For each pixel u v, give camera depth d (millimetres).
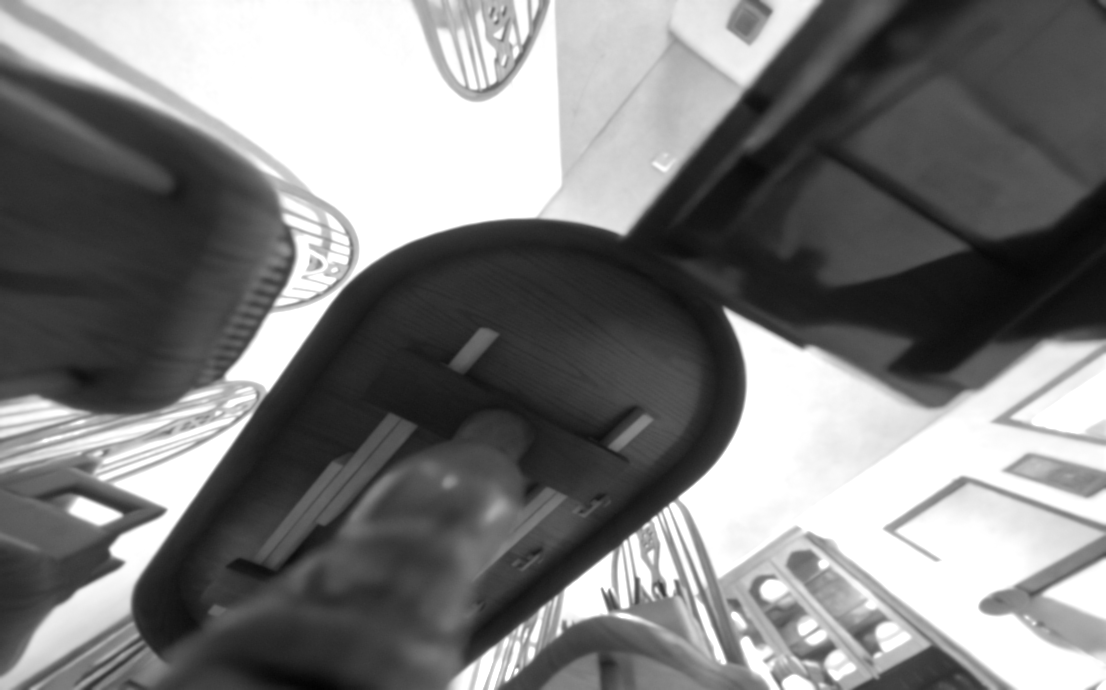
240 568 637
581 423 621
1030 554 1517
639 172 1836
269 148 576
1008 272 269
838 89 156
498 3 575
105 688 819
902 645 1462
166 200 235
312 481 664
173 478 1059
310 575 161
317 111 593
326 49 535
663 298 550
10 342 267
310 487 668
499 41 651
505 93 941
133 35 381
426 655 138
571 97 1719
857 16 199
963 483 1890
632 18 1621
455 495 242
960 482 1904
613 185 1856
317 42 519
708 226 234
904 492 2102
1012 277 271
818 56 207
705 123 1764
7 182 232
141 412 300
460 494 245
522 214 1717
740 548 2615
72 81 217
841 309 279
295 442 638
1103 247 239
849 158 250
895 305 278
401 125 751
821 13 221
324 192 724
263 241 261
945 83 232
